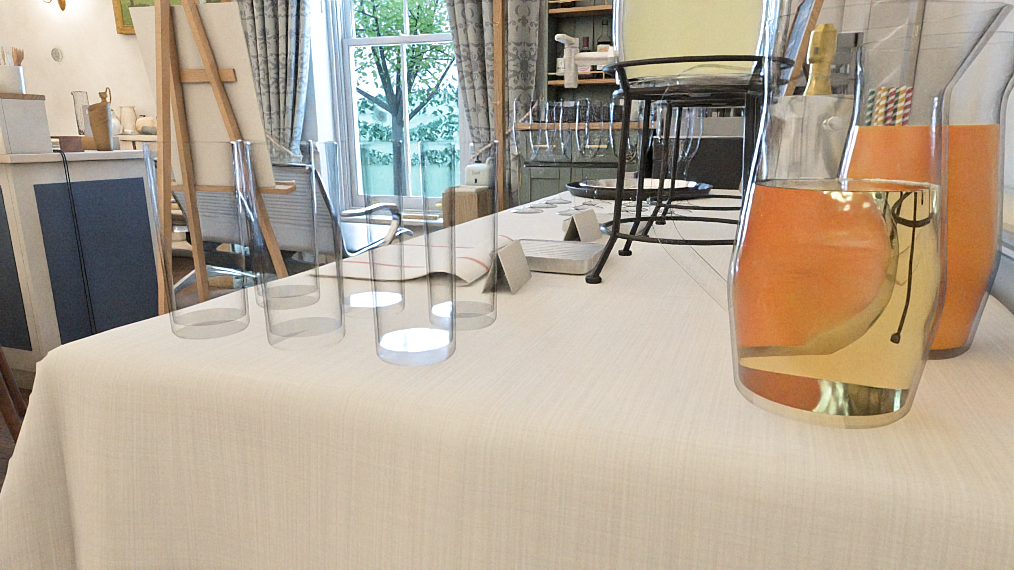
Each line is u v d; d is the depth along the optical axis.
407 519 0.393
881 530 0.310
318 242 3.009
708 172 1.856
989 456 0.331
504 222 1.158
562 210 1.326
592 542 0.355
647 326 0.545
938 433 0.355
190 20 2.104
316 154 4.334
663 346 0.495
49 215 2.268
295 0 3.962
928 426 0.363
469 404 0.392
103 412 0.475
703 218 0.813
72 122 5.053
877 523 0.310
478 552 0.375
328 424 0.413
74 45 4.873
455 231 1.058
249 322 0.562
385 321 0.562
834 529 0.316
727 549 0.334
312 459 0.422
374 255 0.827
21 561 0.510
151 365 0.468
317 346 0.497
